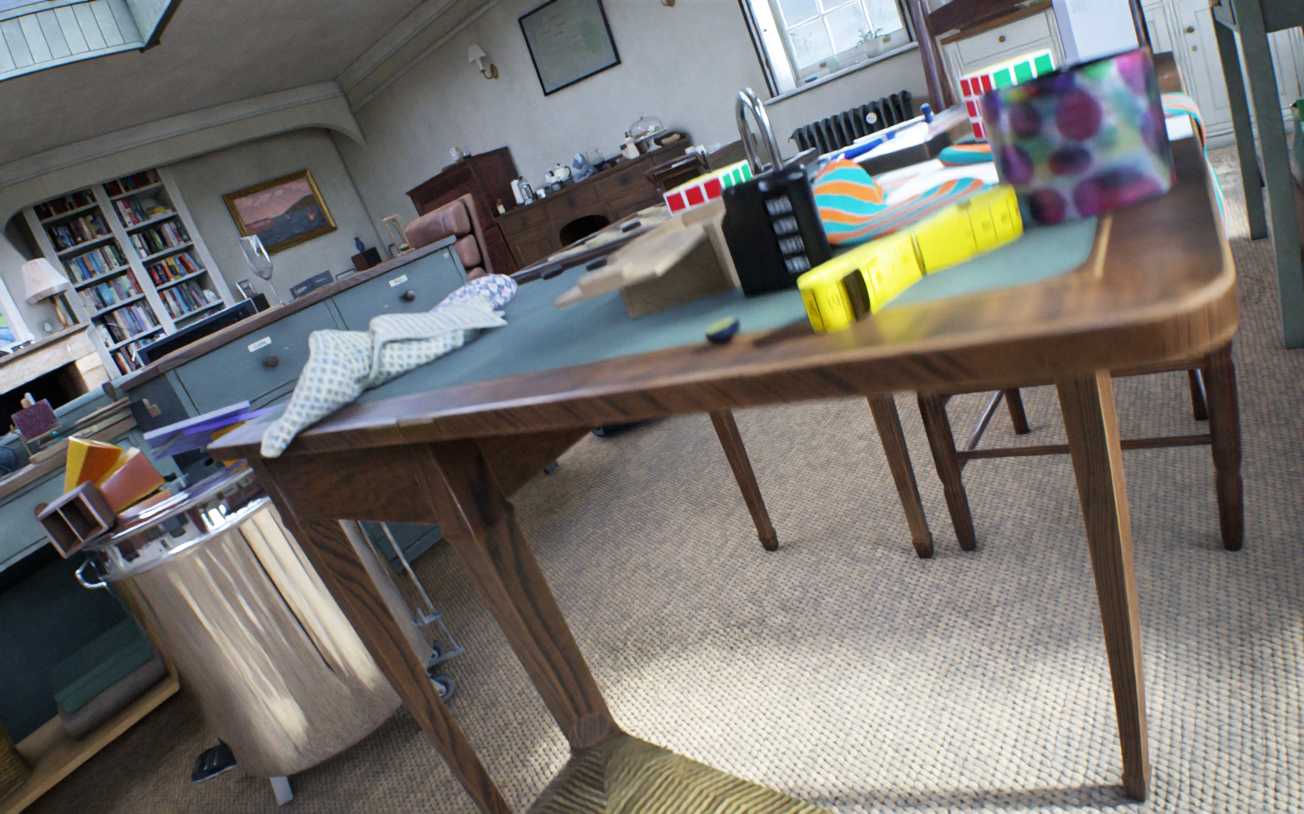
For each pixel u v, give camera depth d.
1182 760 0.735
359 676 1.230
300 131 6.912
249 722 1.158
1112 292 0.212
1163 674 0.848
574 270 0.902
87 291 5.148
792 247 0.355
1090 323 0.201
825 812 0.401
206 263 5.849
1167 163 0.283
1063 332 0.206
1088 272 0.235
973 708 0.932
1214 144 2.952
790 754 0.985
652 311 0.453
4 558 1.297
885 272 0.289
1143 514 1.130
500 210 5.653
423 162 6.574
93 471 1.172
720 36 4.473
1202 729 0.756
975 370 0.228
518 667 1.435
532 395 0.374
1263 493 1.046
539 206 5.374
